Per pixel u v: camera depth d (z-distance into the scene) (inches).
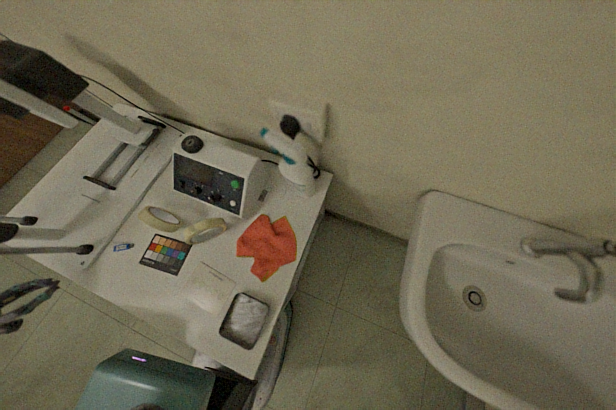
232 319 16.97
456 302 18.66
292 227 19.90
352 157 17.76
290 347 40.08
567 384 14.79
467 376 12.52
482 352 16.74
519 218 16.18
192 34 11.17
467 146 11.30
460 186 15.54
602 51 5.80
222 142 24.09
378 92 10.12
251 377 15.49
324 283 44.36
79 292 45.03
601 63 6.04
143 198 21.55
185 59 13.55
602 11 5.13
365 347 39.75
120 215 20.39
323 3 7.32
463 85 8.20
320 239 48.06
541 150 9.71
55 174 23.01
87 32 14.95
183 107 21.59
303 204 20.79
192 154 18.27
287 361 39.24
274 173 22.28
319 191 21.30
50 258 19.39
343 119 13.21
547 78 6.90
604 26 5.35
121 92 24.53
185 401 15.45
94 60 18.97
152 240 19.71
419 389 37.09
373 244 47.28
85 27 14.44
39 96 15.12
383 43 7.84
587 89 6.77
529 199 13.77
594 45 5.74
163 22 11.15
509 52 6.63
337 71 9.86
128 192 21.36
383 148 14.62
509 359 16.64
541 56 6.41
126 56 16.08
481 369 14.32
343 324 41.33
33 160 59.14
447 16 6.36
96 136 24.97
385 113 11.29
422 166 14.91
